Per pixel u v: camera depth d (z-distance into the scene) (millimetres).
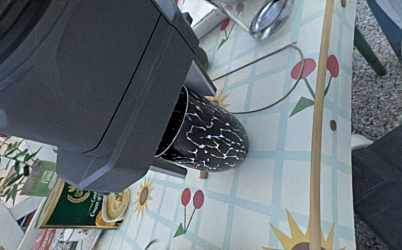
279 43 249
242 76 281
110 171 99
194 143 166
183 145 163
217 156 184
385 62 846
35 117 74
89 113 87
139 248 331
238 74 289
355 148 660
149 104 108
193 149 169
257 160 212
